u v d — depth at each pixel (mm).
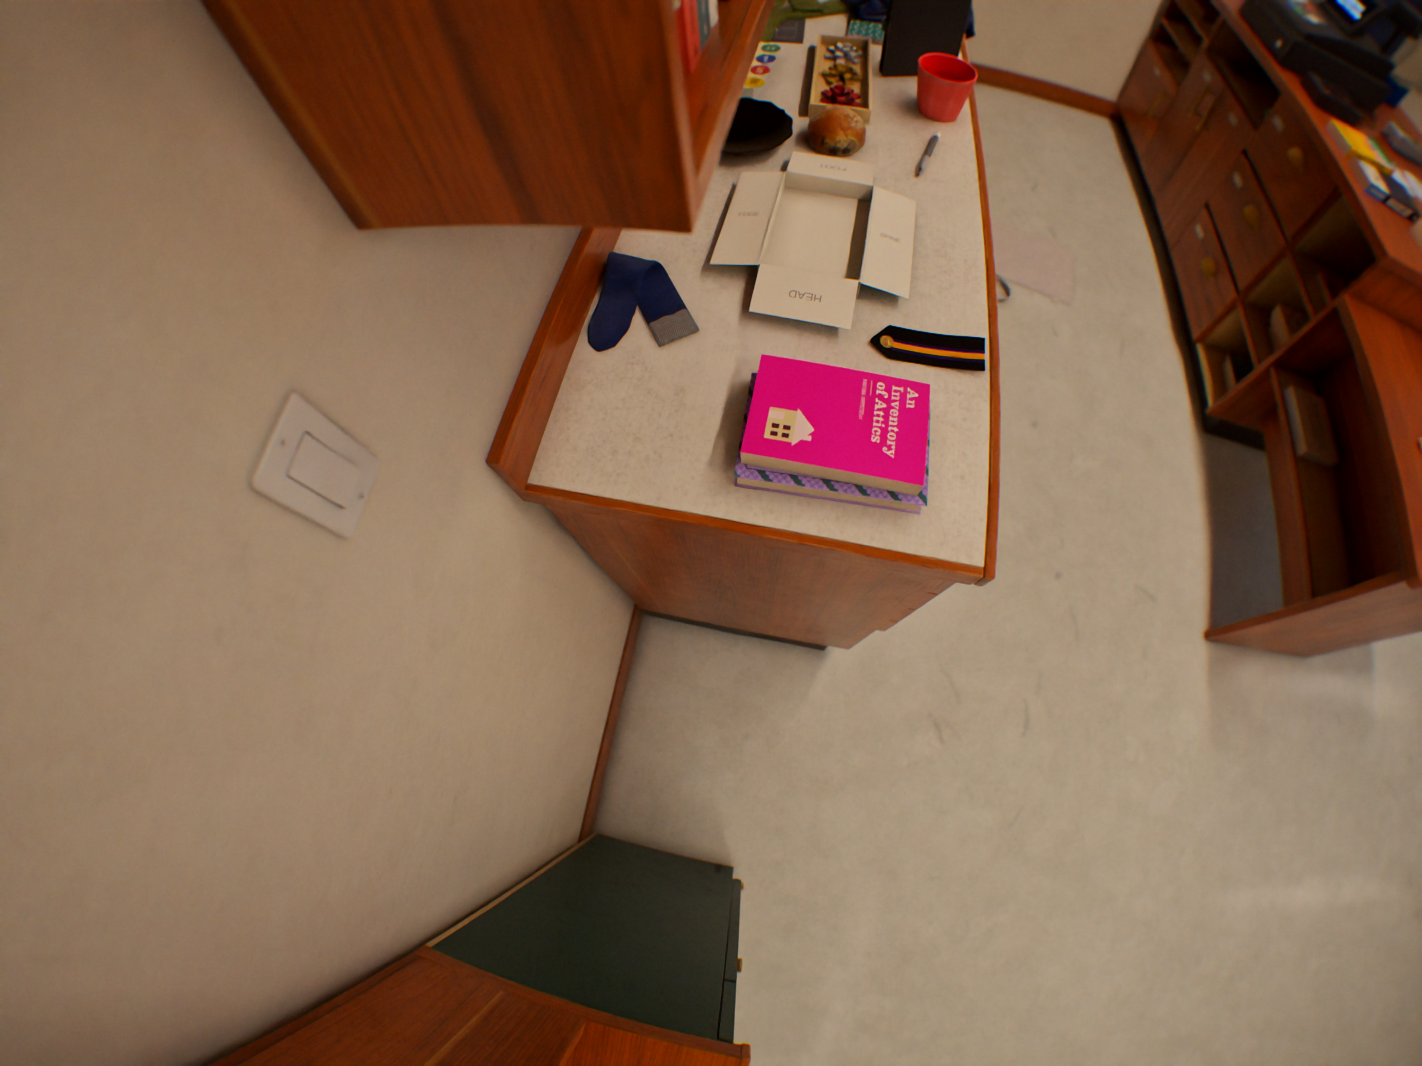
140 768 235
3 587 156
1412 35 650
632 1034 494
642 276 746
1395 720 1160
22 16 98
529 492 684
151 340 219
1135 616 1412
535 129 256
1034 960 1147
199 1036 245
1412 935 898
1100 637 1406
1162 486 1526
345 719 435
